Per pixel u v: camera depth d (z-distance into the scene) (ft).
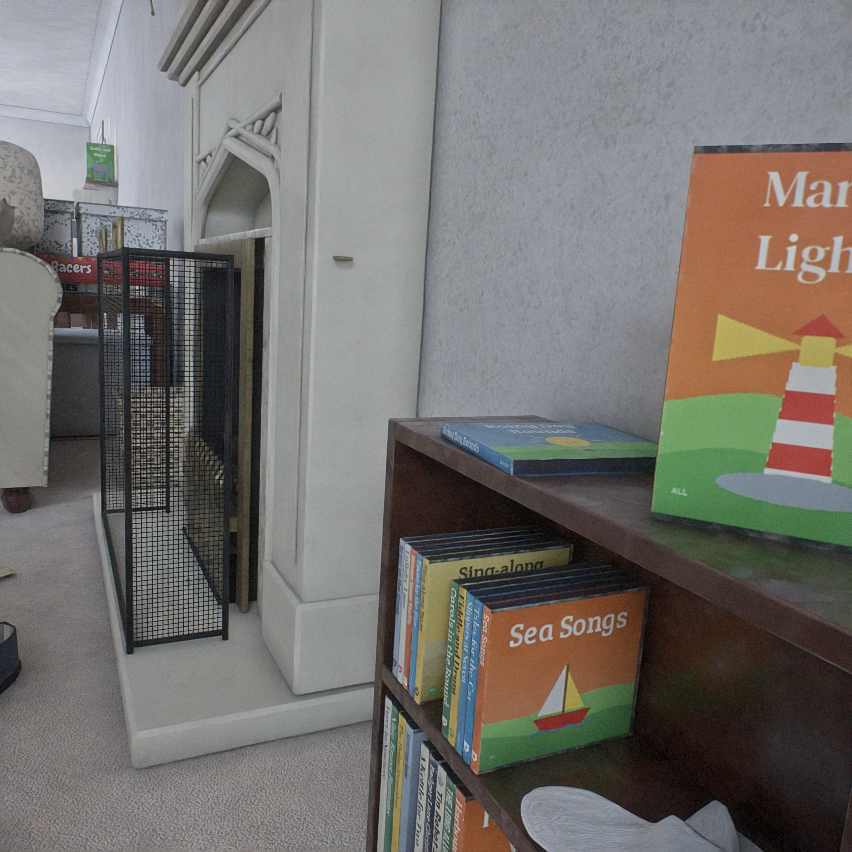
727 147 1.191
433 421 2.153
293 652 3.241
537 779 1.756
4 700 3.399
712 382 1.249
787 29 1.594
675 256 1.897
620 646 1.881
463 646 1.801
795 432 1.205
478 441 1.734
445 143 2.991
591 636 1.832
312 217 2.961
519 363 2.551
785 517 1.228
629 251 2.049
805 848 1.525
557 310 2.350
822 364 1.175
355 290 3.047
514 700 1.766
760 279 1.196
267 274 3.689
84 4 16.932
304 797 2.883
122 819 2.710
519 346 2.548
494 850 1.891
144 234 8.665
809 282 1.167
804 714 1.519
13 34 19.491
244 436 3.872
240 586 4.041
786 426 1.209
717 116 1.767
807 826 1.519
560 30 2.301
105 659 3.808
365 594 3.333
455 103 2.909
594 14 2.156
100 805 2.773
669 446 1.293
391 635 2.247
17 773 2.919
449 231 2.979
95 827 2.663
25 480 5.749
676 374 1.272
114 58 18.137
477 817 1.846
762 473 1.234
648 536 1.223
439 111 3.031
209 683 3.337
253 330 3.789
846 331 1.155
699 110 1.816
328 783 2.972
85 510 6.111
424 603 1.991
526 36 2.466
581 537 2.158
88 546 5.330
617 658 1.885
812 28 1.542
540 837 1.560
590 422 2.217
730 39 1.728
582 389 2.247
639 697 1.956
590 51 2.176
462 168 2.872
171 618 3.939
